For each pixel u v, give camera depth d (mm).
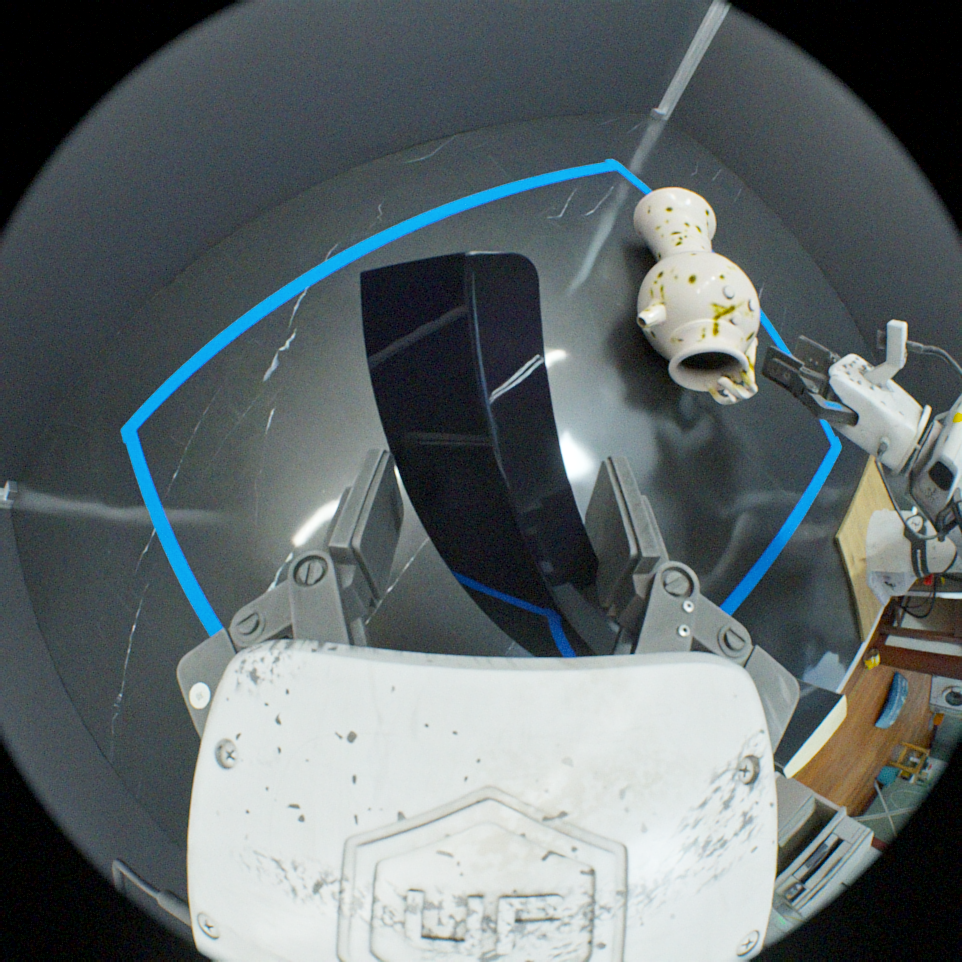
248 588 329
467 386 82
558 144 463
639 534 82
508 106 419
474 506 100
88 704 262
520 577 106
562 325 400
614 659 51
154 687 293
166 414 341
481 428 85
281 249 384
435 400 91
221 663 64
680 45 277
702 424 402
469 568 121
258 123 239
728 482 396
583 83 397
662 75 387
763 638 375
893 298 359
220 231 360
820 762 1060
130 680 287
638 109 510
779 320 454
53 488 301
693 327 296
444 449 97
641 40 274
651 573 83
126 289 302
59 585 284
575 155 461
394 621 341
